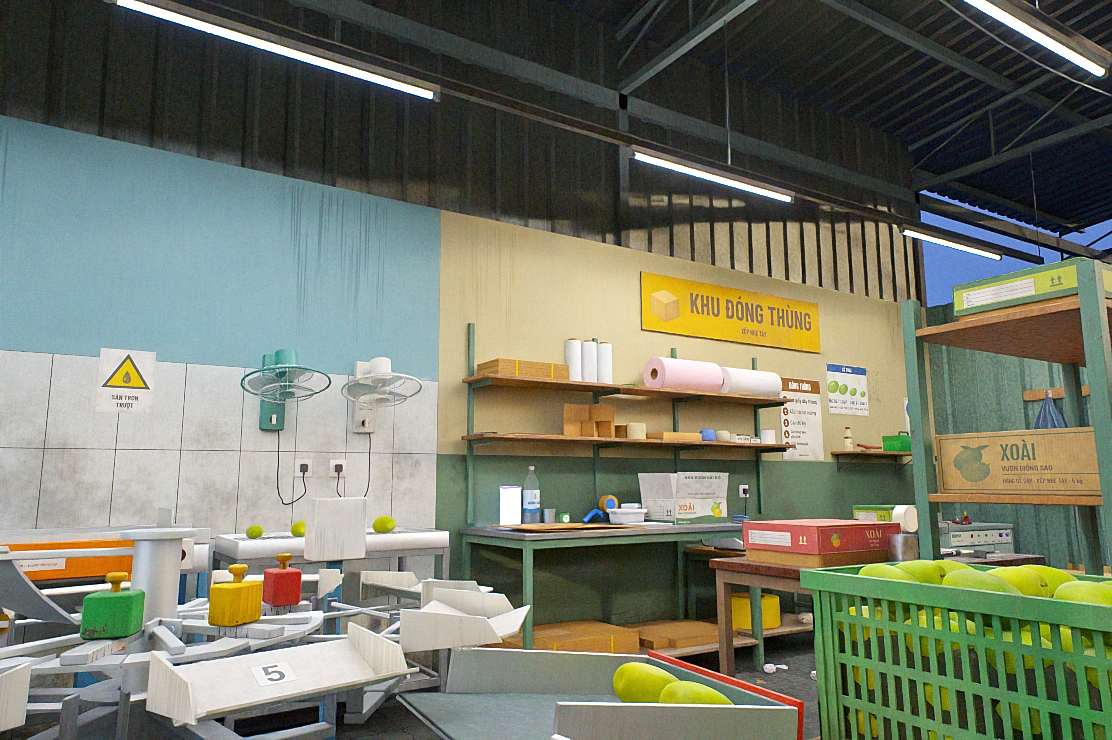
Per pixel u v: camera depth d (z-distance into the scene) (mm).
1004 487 1834
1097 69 3191
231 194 3742
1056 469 1743
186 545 2840
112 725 918
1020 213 8910
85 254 3380
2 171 3262
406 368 4117
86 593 1268
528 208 4741
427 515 4075
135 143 3588
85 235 3390
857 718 1241
